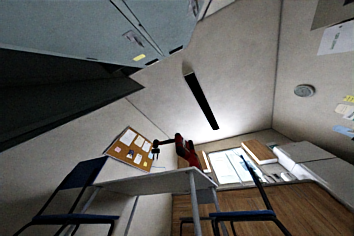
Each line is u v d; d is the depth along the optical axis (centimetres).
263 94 231.3
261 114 273.6
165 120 284.3
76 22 23.5
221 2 122.1
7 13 16.6
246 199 159.0
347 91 122.7
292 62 161.7
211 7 123.6
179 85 213.6
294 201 138.6
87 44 32.8
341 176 135.7
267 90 224.4
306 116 187.8
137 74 196.9
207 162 285.1
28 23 19.4
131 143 178.0
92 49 36.6
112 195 114.7
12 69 39.4
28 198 70.2
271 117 281.9
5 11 16.3
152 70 192.2
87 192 97.8
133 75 198.1
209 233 142.8
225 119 284.9
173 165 272.1
